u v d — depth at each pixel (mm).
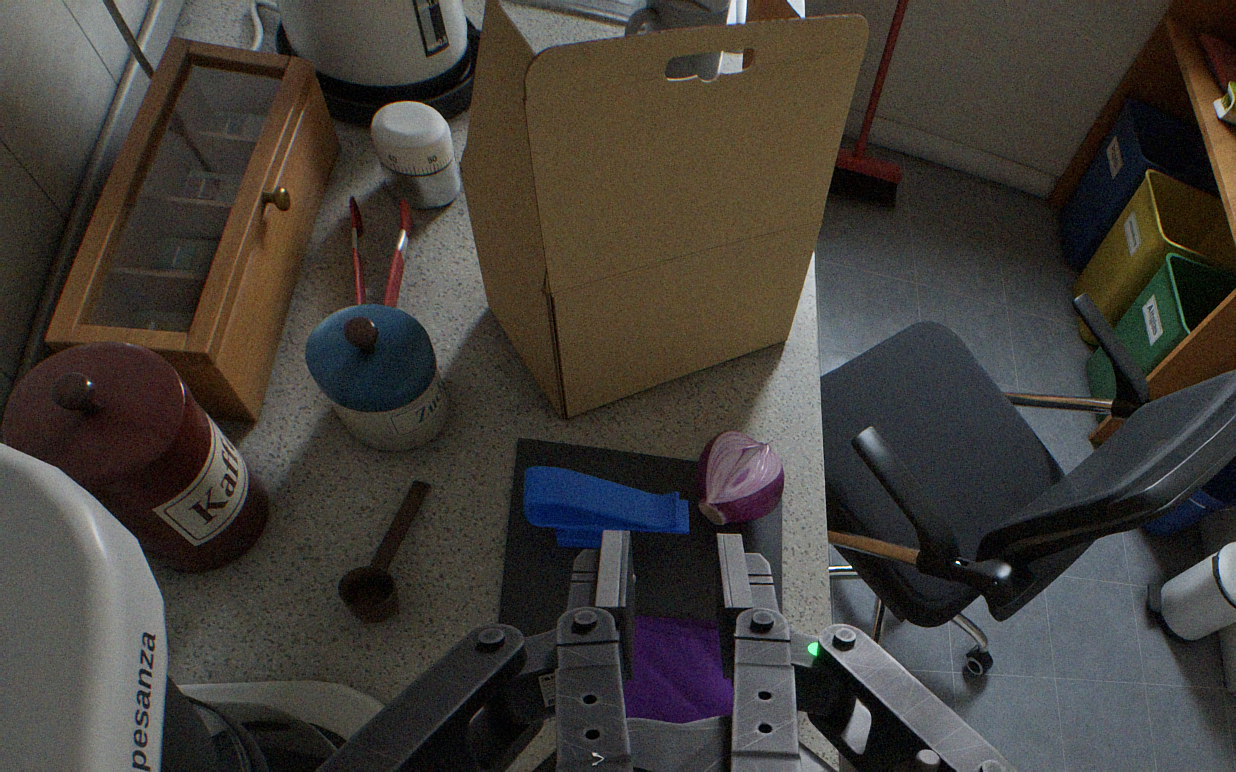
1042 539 834
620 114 332
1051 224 2102
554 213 362
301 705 400
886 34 1616
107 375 322
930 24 1595
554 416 527
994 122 1870
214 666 417
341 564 456
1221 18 1547
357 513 465
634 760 120
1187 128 1835
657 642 507
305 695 401
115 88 426
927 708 142
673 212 408
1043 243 2069
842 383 1095
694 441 564
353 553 460
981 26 1603
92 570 167
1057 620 1793
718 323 533
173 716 210
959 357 1190
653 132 352
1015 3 1547
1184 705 1890
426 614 470
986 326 1911
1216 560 1688
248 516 419
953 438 1153
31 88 362
